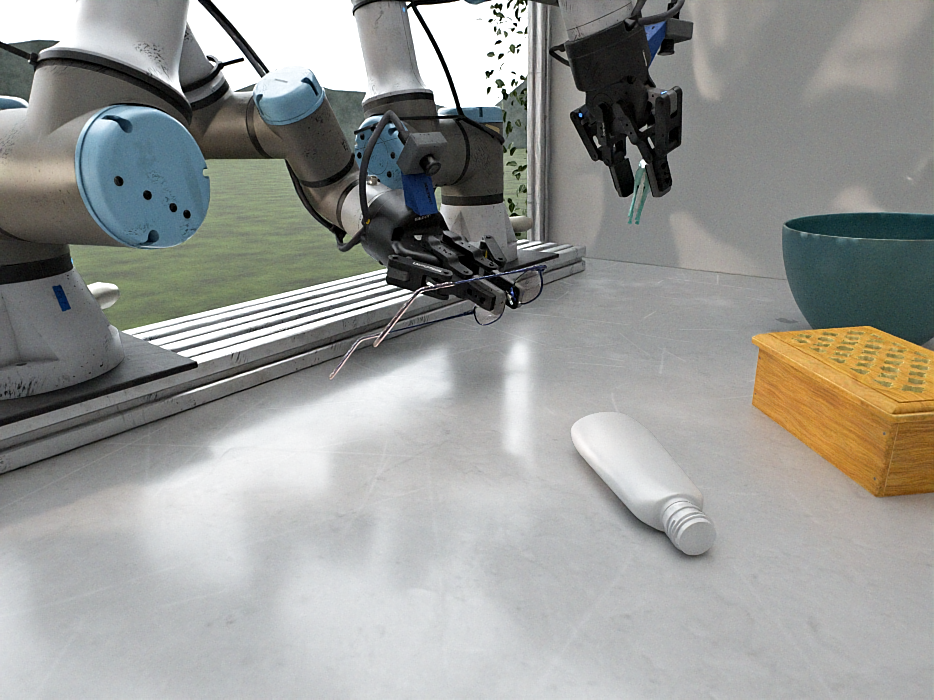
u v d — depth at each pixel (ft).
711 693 0.867
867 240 1.837
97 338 1.658
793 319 2.451
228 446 1.586
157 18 1.399
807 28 2.729
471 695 0.872
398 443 1.572
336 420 1.709
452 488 1.368
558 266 3.218
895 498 1.294
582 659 0.924
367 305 2.346
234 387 1.899
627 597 1.041
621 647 0.943
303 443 1.588
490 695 0.871
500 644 0.954
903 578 1.074
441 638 0.969
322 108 1.933
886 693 0.865
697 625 0.981
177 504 1.344
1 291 1.506
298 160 2.012
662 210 3.348
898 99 2.601
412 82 2.440
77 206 1.277
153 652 0.965
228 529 1.253
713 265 3.256
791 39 2.776
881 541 1.166
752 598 1.034
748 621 0.987
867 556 1.127
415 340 2.342
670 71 3.131
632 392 1.830
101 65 1.296
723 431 1.586
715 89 3.022
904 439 1.257
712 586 1.061
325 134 1.973
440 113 2.757
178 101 1.409
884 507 1.265
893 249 1.810
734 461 1.445
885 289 1.868
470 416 1.708
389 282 1.812
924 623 0.980
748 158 3.012
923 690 0.869
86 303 1.662
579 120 2.235
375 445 1.566
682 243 3.328
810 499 1.296
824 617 0.993
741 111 2.976
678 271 3.300
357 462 1.488
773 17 2.797
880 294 1.882
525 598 1.044
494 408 1.752
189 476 1.453
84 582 1.122
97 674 0.932
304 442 1.593
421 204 1.904
